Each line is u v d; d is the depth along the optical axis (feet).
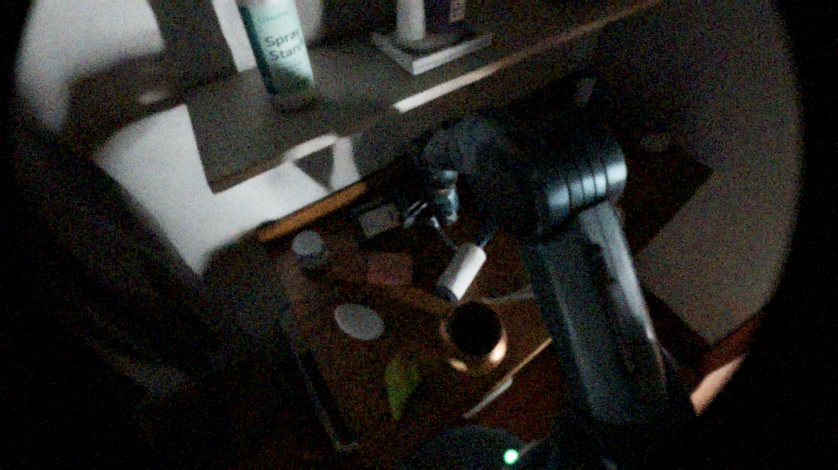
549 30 1.863
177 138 1.678
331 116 1.385
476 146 1.000
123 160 1.570
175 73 1.502
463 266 2.138
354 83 1.551
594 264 0.750
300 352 3.870
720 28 2.523
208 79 1.607
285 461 2.472
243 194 2.120
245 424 2.668
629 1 2.170
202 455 2.329
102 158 1.502
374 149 2.563
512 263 2.310
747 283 3.007
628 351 0.708
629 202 2.607
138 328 1.581
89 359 1.810
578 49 3.418
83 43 1.213
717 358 3.486
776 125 2.378
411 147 1.568
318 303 2.161
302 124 1.355
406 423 1.670
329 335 2.016
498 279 2.234
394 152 2.715
